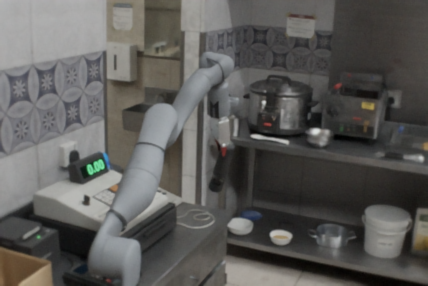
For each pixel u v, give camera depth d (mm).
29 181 2072
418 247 3465
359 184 3927
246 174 4247
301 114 3464
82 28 2236
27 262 1373
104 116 2473
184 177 3602
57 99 2158
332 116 3409
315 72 3851
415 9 3489
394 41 3589
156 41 4253
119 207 1299
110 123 4608
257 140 3405
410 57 3575
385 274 3300
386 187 3857
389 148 3257
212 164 3720
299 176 4086
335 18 3699
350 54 3721
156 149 1416
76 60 2232
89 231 1851
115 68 4458
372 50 3658
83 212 1857
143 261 1882
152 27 4237
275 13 3855
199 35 3317
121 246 1211
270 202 4228
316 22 3762
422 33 3509
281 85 3470
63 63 2159
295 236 3689
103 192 2003
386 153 3176
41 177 2134
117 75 4337
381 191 3878
